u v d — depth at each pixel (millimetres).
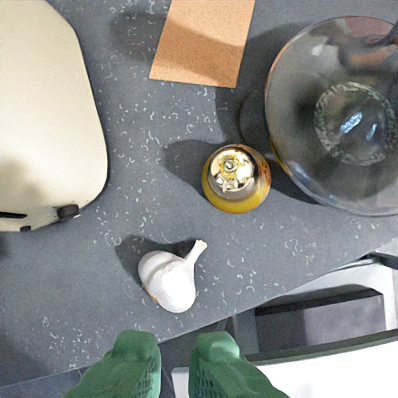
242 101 331
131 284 332
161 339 320
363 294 863
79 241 346
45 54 258
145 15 363
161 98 347
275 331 856
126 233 338
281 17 335
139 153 345
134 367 103
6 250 363
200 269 321
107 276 337
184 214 330
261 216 317
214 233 323
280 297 960
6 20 207
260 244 314
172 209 332
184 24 350
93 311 336
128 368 102
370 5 319
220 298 315
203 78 338
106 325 332
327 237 304
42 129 225
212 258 321
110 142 352
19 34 222
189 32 348
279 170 319
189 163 334
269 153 322
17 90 202
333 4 326
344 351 321
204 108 338
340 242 302
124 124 351
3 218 264
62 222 352
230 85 333
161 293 274
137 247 334
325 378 317
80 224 348
